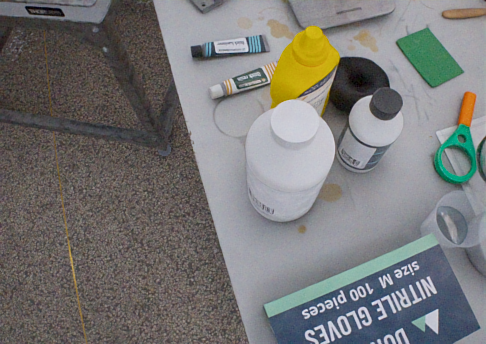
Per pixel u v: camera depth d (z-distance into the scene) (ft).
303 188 1.296
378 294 1.407
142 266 4.431
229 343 4.136
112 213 4.652
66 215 4.646
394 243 1.685
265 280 1.637
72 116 5.122
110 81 5.306
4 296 4.301
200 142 1.861
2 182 4.801
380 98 1.399
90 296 4.311
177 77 1.990
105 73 5.354
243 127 1.886
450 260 1.654
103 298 4.304
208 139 1.866
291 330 1.368
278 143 1.190
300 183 1.266
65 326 4.192
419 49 2.030
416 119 1.896
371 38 2.070
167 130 4.650
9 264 4.434
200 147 1.852
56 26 2.764
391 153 1.833
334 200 1.756
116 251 4.492
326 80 1.512
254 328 1.569
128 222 4.612
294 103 1.187
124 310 4.259
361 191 1.769
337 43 2.057
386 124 1.445
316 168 1.257
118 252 4.488
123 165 4.868
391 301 1.397
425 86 1.963
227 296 4.311
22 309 4.252
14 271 4.405
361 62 1.866
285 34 2.080
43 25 2.773
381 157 1.663
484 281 1.618
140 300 4.298
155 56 5.441
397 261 1.448
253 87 1.937
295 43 1.372
